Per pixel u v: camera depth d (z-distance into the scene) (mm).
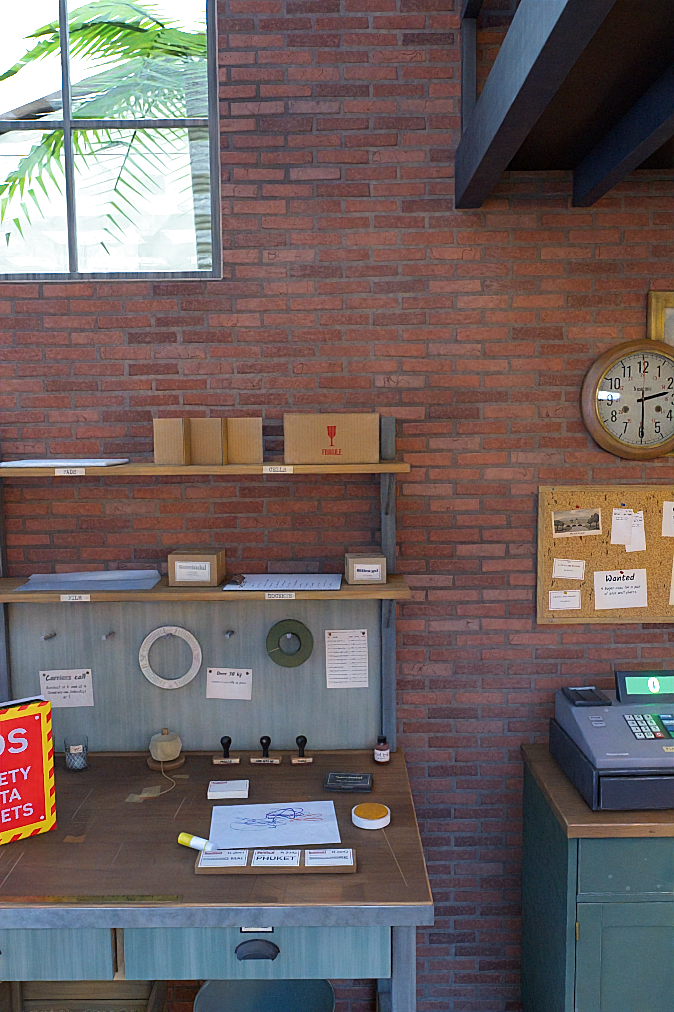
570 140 2036
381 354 2328
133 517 2380
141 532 2384
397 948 1687
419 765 2450
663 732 2091
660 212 2288
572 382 2334
